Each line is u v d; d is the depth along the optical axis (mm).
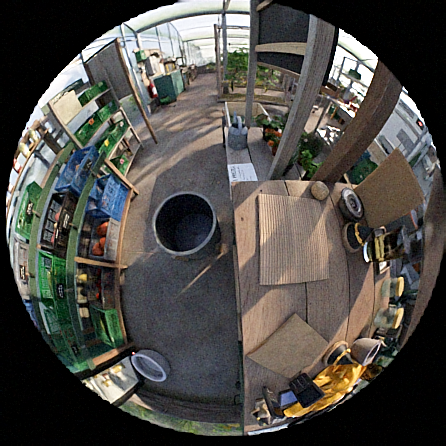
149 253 1135
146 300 958
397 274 763
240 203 307
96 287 828
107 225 893
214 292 1006
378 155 699
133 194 1404
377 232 255
